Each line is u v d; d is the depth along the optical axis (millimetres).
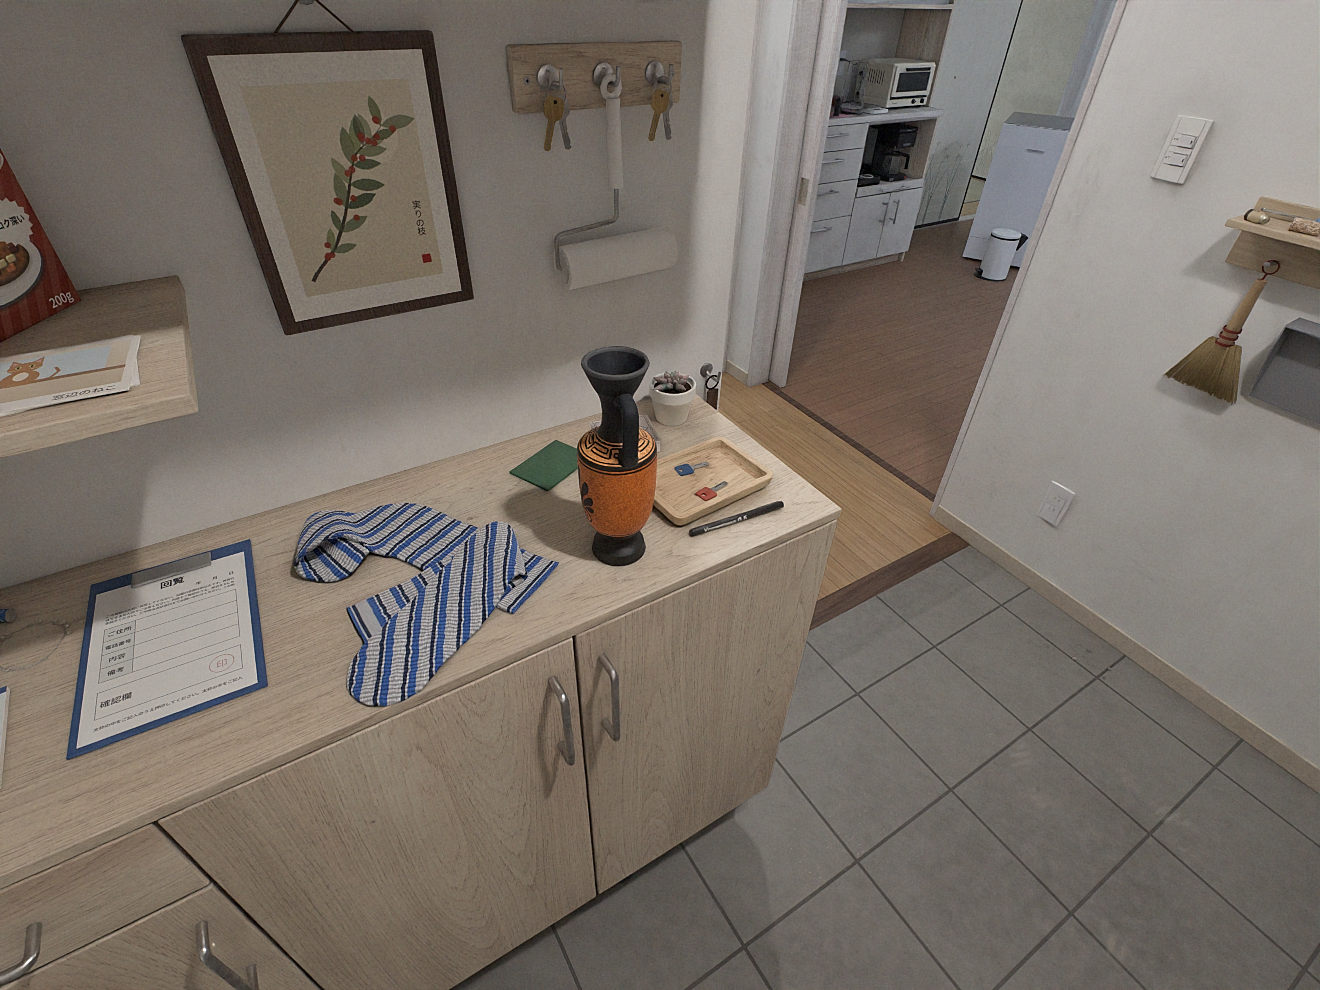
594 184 839
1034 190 3987
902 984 1203
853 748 1575
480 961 1061
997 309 3727
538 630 701
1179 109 1345
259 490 826
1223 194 1328
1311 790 1513
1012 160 3961
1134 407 1601
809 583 942
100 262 621
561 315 918
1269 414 1376
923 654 1801
